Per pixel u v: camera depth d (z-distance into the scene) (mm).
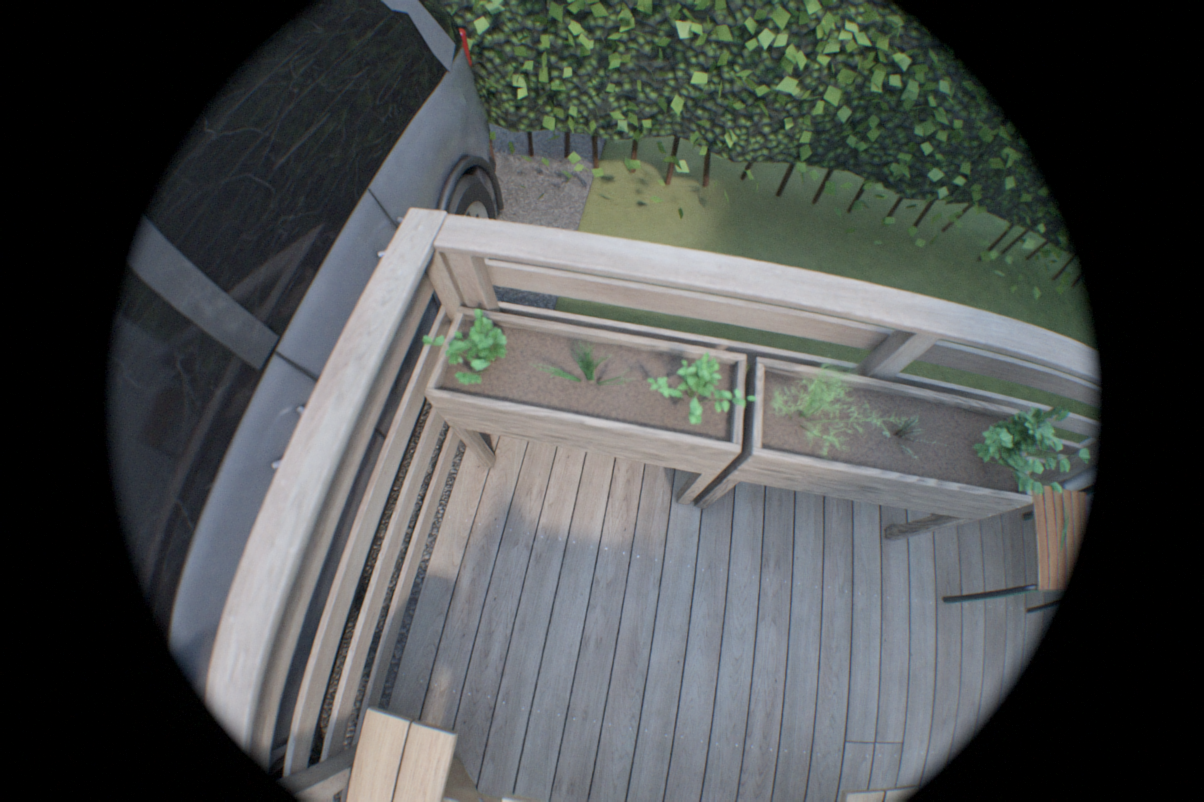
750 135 1895
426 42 1281
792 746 1382
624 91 1865
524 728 1405
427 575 1611
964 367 1207
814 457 1136
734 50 1611
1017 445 1030
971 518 1259
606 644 1527
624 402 1194
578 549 1664
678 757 1373
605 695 1456
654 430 1125
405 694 1435
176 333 721
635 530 1701
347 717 1137
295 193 939
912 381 1333
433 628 1534
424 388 1356
